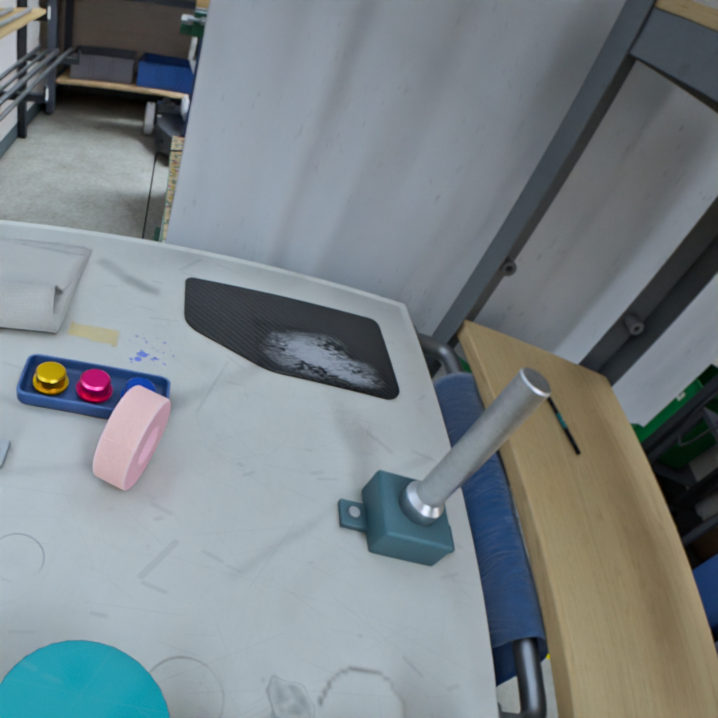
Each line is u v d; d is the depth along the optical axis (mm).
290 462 405
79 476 389
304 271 600
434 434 433
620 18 214
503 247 419
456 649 330
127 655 264
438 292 573
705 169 308
